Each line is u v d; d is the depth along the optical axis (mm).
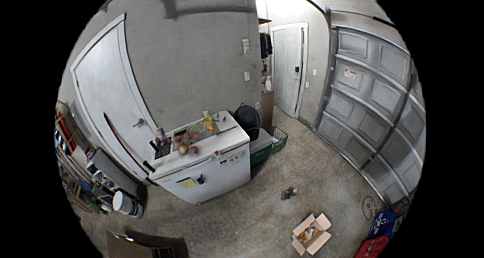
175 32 554
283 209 997
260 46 988
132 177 1043
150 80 690
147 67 606
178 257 477
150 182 1167
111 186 580
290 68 1858
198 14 527
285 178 1324
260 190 1246
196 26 605
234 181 1138
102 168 474
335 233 504
